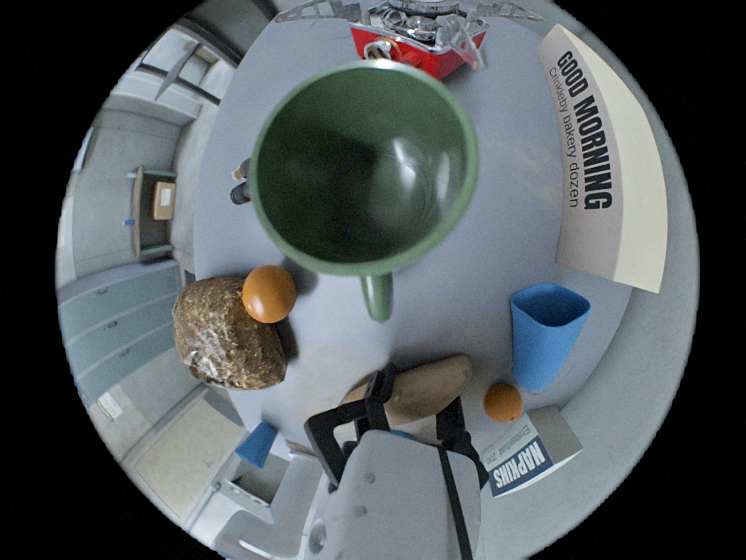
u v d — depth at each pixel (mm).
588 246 80
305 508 152
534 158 103
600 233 67
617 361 100
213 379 112
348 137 83
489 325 146
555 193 107
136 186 514
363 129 79
